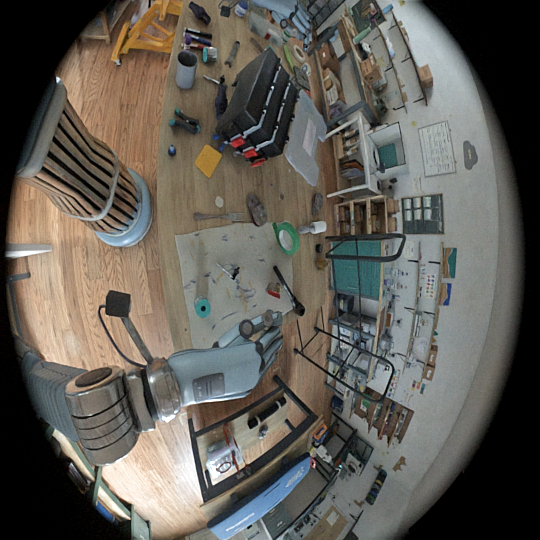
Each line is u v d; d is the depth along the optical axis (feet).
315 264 2.827
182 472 3.764
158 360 0.449
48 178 0.512
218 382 0.519
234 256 1.918
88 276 2.521
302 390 7.336
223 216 1.790
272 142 1.416
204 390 0.494
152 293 3.534
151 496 2.887
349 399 8.788
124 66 2.296
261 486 2.425
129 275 3.172
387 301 6.114
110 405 0.258
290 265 2.455
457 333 3.654
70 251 2.199
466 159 2.855
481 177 2.465
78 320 2.325
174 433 3.744
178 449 3.772
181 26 1.153
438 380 4.150
